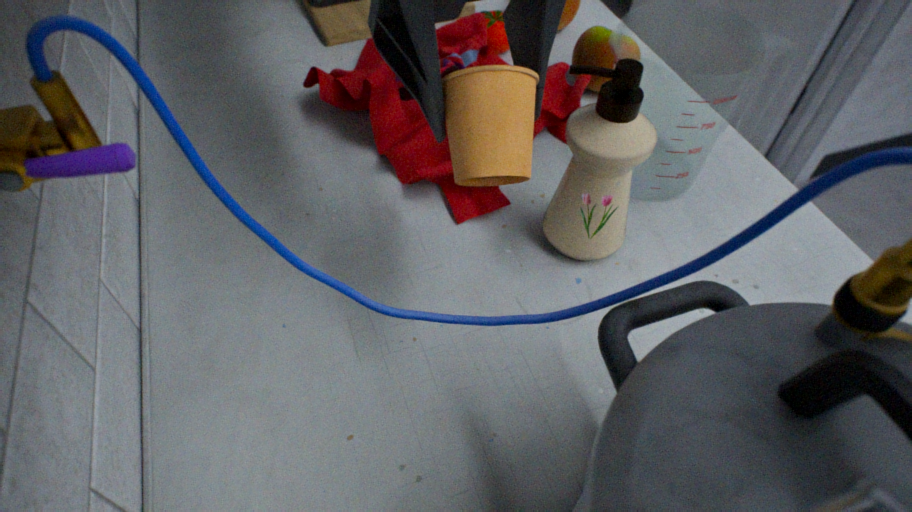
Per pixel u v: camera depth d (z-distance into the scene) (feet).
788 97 5.814
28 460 0.850
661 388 0.775
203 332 1.483
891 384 0.586
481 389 1.390
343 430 1.320
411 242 1.688
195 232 1.702
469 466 1.271
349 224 1.730
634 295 0.980
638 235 1.716
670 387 0.774
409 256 1.653
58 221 1.165
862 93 5.397
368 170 1.884
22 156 0.806
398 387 1.391
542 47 1.116
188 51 2.325
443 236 1.704
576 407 1.364
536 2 1.093
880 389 0.599
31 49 0.750
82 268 1.221
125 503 1.132
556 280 1.605
